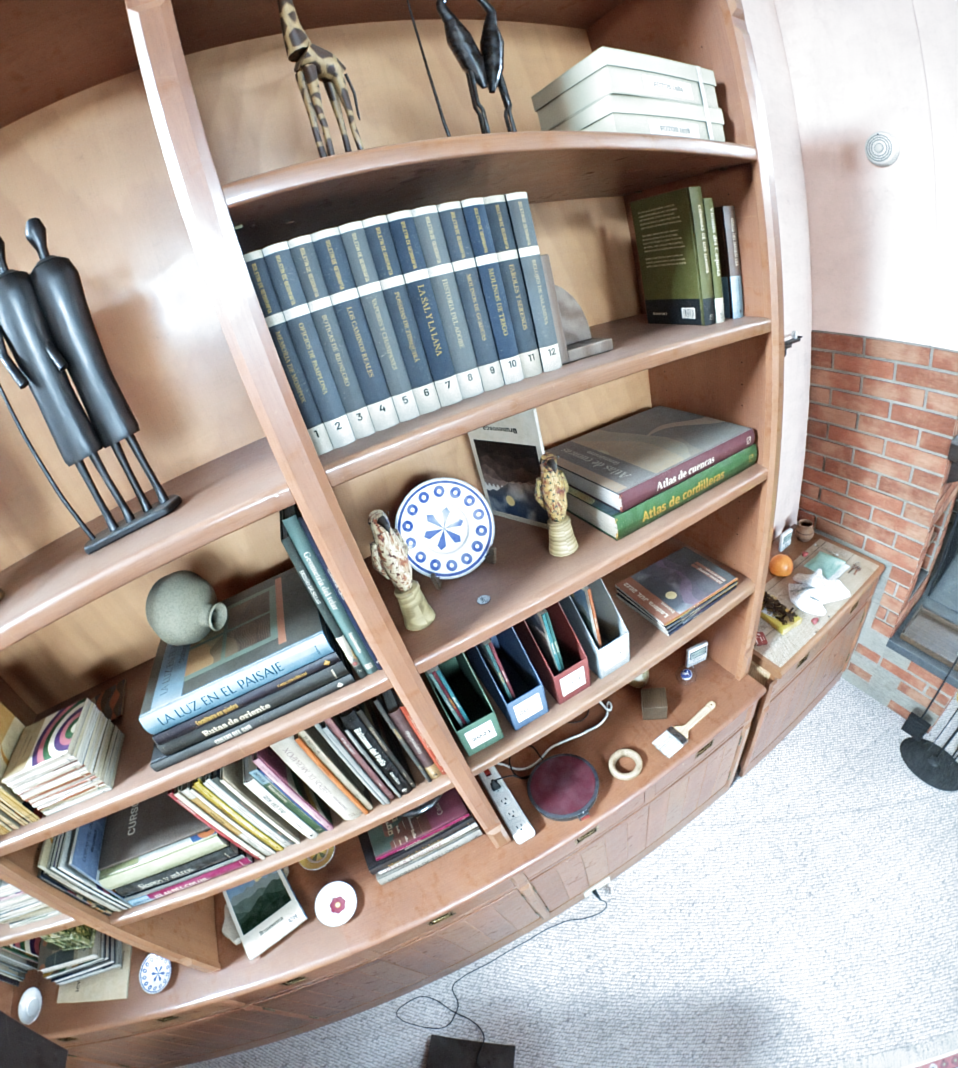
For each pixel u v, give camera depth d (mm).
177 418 692
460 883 963
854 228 1060
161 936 697
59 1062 128
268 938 849
